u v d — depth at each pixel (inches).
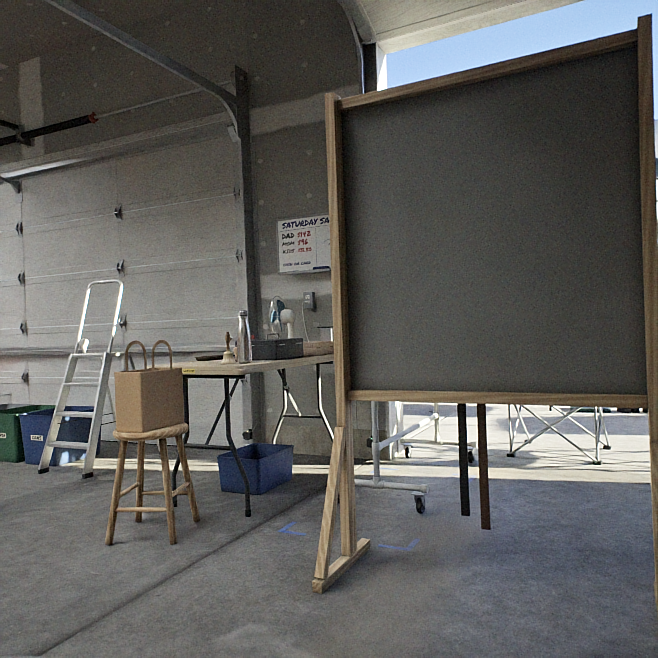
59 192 201.25
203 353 174.62
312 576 82.70
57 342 203.39
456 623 68.52
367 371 86.30
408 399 81.96
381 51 155.91
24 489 137.00
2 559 94.14
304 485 130.48
